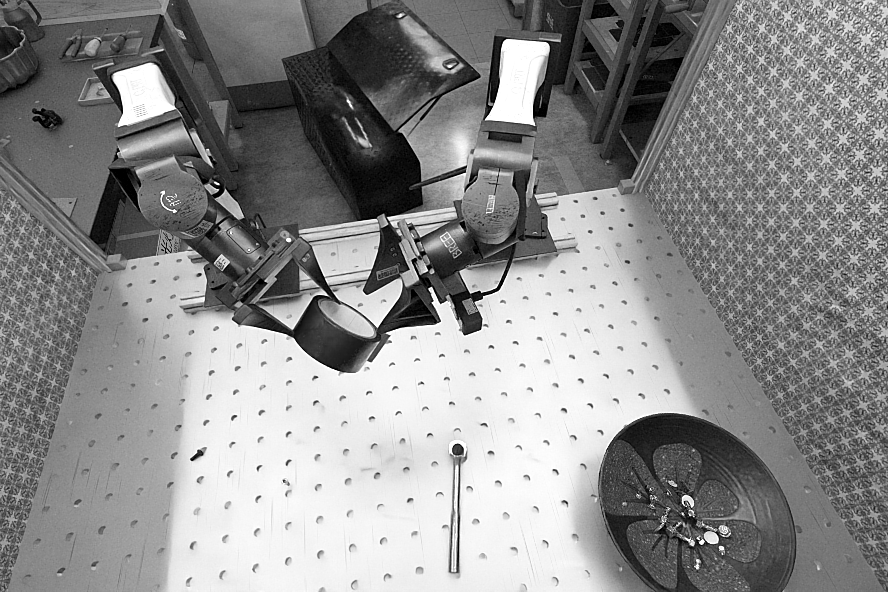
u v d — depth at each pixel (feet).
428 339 3.067
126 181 1.557
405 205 7.107
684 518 2.395
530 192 1.701
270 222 7.145
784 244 2.498
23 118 4.406
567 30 8.044
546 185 7.471
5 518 2.382
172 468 2.642
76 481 2.614
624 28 6.480
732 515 2.330
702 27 2.719
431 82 6.085
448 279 1.886
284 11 7.411
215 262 1.621
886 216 1.966
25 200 2.804
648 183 3.684
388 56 6.512
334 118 6.284
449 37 10.037
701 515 2.395
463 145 8.057
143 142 1.536
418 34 6.679
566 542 2.396
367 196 6.566
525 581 2.305
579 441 2.679
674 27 7.375
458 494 2.469
